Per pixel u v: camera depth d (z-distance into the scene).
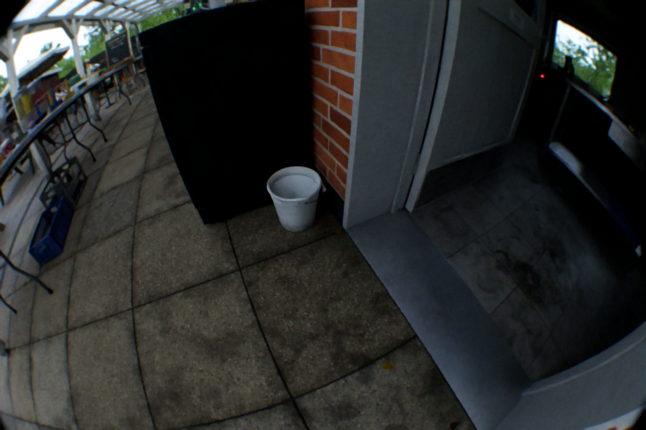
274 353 0.692
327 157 0.918
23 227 1.063
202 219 0.968
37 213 1.175
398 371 0.645
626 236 0.694
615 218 0.810
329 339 0.724
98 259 0.892
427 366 0.645
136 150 1.577
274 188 0.951
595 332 0.542
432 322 0.737
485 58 0.579
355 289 0.836
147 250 0.937
